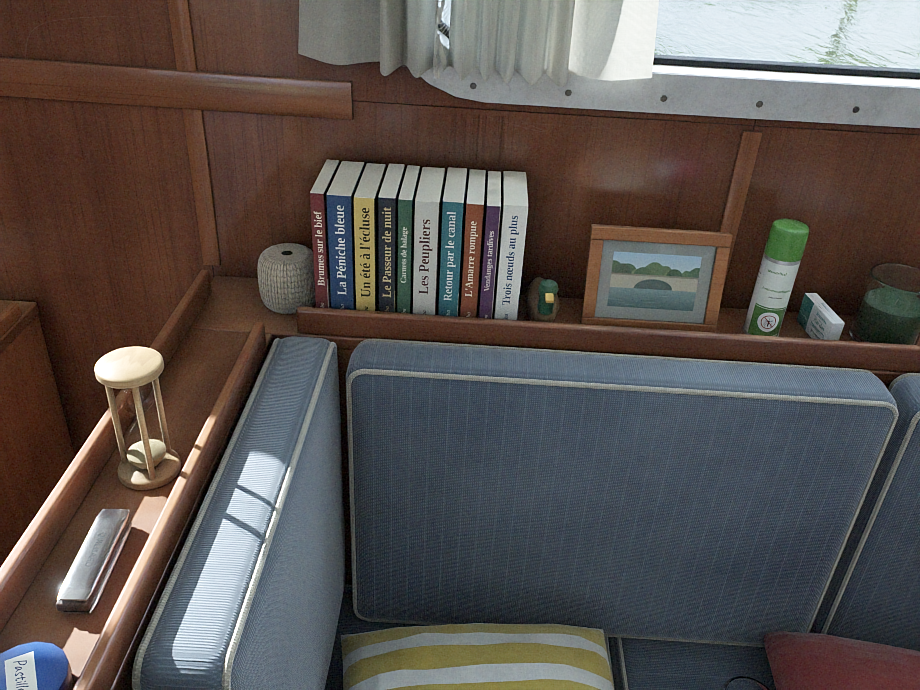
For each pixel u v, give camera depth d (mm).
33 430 1181
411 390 949
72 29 965
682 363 983
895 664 1034
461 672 989
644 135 1007
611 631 1160
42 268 1135
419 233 954
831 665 1042
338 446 1030
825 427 956
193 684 609
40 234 1108
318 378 925
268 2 941
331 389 957
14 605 648
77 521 735
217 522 727
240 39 964
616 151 1019
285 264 1014
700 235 1006
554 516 1047
